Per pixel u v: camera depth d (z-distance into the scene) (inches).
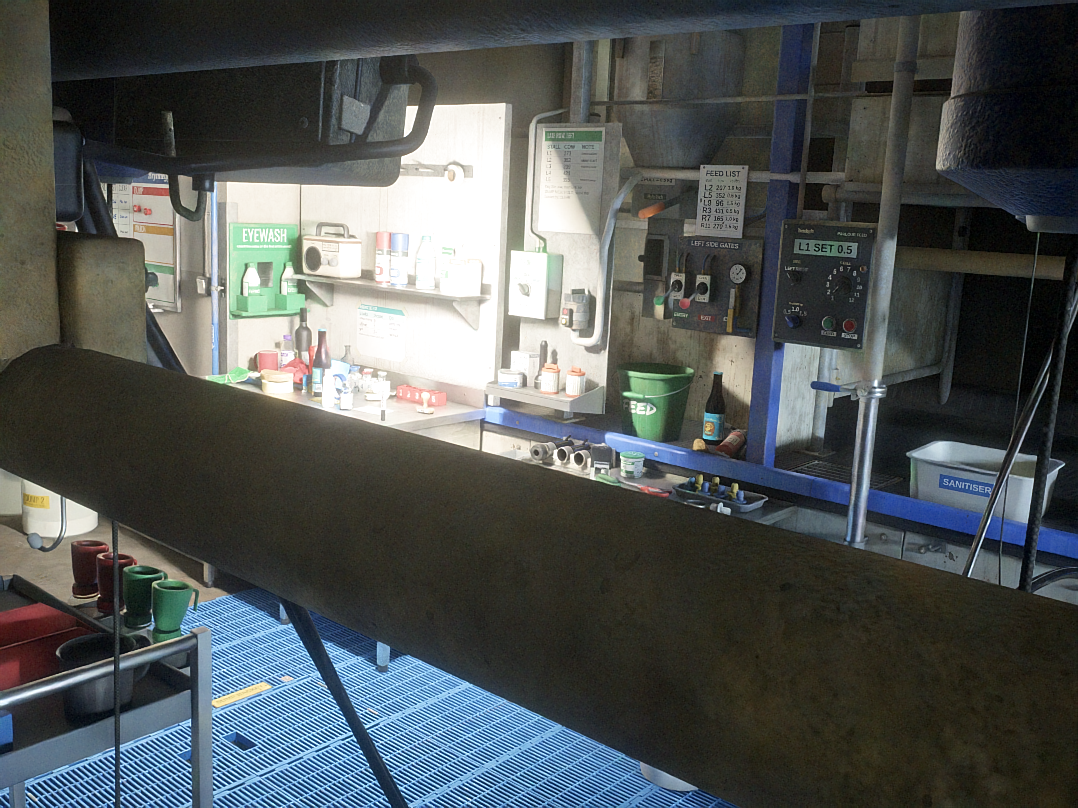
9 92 16.33
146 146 28.91
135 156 23.51
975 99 15.22
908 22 105.58
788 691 7.82
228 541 12.55
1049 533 104.80
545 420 146.89
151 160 23.69
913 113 110.96
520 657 9.55
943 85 111.74
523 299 143.92
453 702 139.47
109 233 30.22
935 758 7.11
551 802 116.98
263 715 133.70
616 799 118.41
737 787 8.33
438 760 124.46
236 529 12.35
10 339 16.93
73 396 15.33
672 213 138.69
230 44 15.75
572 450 137.31
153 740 125.84
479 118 149.74
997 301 172.36
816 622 7.96
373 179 29.40
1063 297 16.30
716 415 143.28
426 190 158.33
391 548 10.62
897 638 7.61
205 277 172.08
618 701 8.86
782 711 7.84
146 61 17.56
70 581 174.24
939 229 177.20
